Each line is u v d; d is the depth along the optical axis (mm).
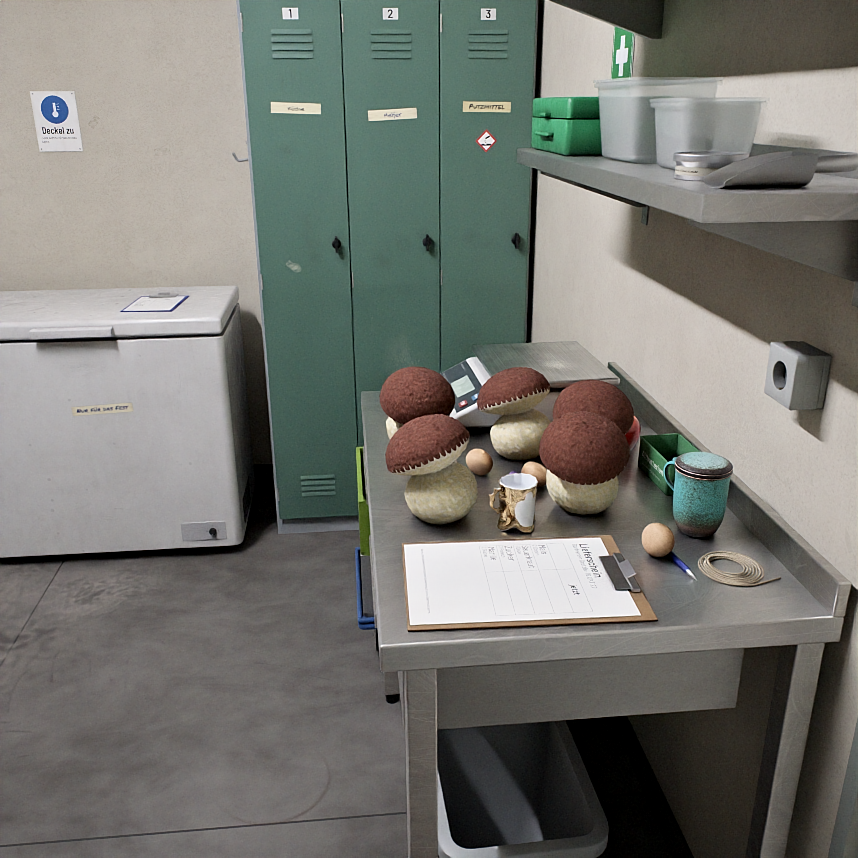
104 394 2717
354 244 2753
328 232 2731
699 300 1534
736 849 1474
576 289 2353
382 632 1067
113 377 2700
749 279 1340
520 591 1146
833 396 1120
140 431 2773
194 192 3111
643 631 1071
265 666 2384
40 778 1992
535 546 1262
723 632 1083
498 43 2582
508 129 2674
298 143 2627
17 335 2620
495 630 1070
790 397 1134
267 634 2528
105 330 2607
